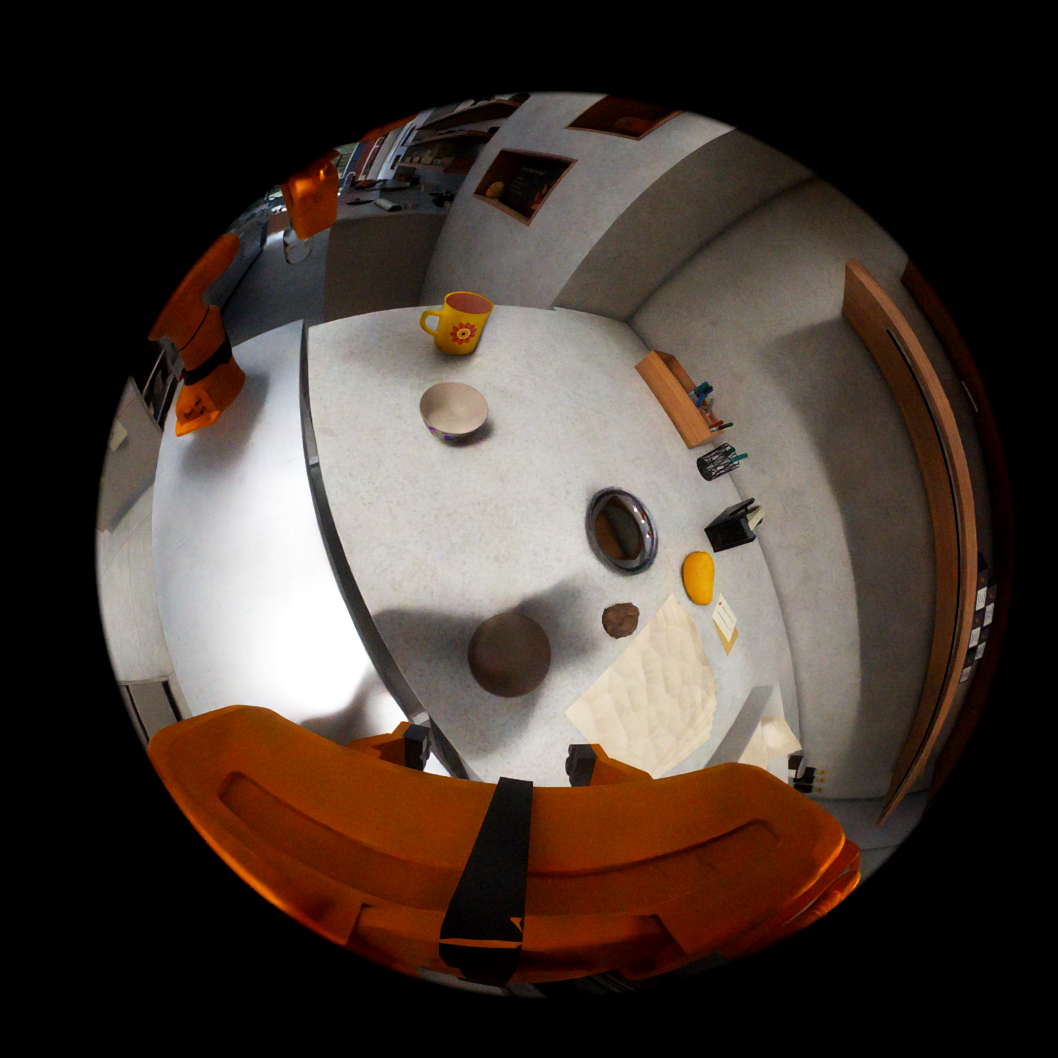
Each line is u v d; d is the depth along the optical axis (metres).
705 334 0.638
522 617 0.318
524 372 0.488
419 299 1.171
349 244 0.524
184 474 0.181
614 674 0.406
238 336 0.668
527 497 0.418
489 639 0.330
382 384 0.345
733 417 0.711
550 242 0.485
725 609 0.596
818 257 0.202
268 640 0.256
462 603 0.335
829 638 0.651
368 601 0.281
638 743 0.391
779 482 0.677
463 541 0.356
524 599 0.375
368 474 0.313
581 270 0.507
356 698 0.307
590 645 0.404
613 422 0.568
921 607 0.320
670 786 0.067
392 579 0.301
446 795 0.054
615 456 0.538
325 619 0.316
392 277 0.912
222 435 0.243
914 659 0.329
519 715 0.327
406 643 0.290
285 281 0.853
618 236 0.397
